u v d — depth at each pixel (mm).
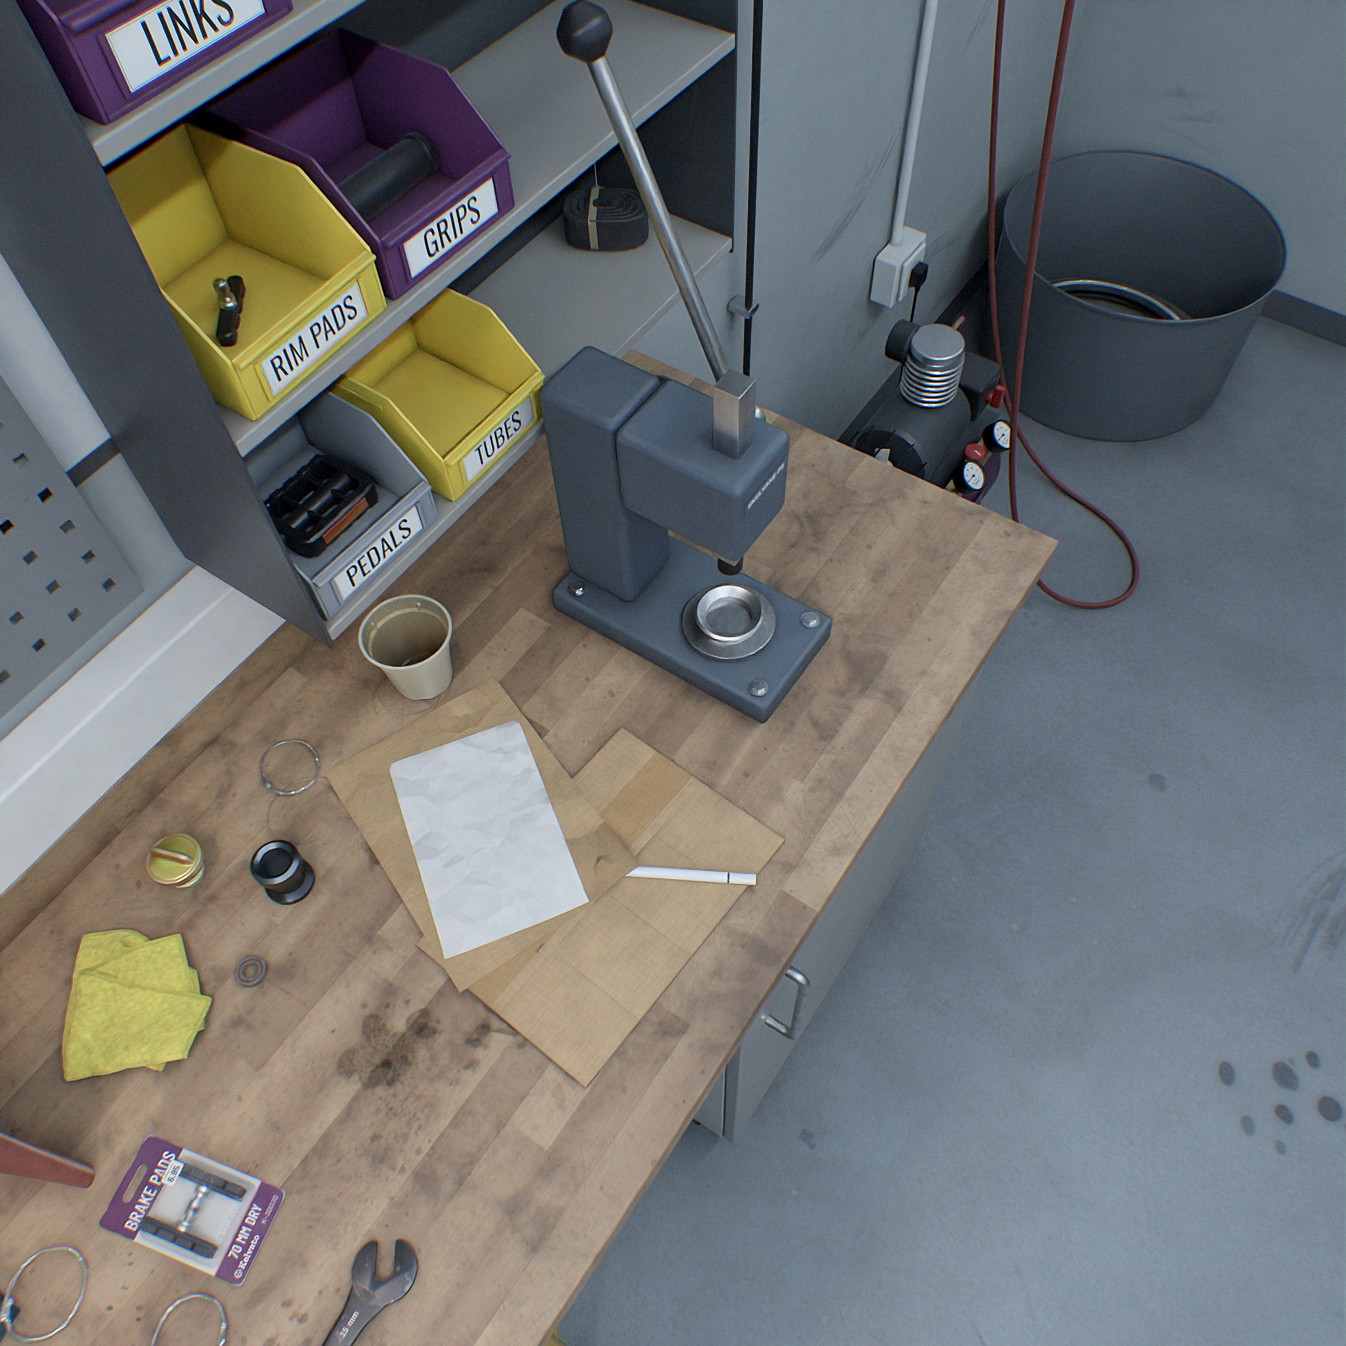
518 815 1119
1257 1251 1701
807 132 1700
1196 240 2697
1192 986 1924
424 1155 955
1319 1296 1668
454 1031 1011
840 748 1158
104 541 944
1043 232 2765
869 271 2196
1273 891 2013
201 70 620
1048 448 2603
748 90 1500
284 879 1041
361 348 827
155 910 1079
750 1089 1540
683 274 955
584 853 1091
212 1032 1014
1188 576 2396
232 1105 980
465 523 1333
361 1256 907
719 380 922
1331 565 2405
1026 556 1288
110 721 995
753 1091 1587
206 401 733
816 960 1478
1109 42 2577
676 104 1141
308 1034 1012
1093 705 2229
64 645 960
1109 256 2847
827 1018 1909
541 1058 996
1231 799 2113
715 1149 1800
